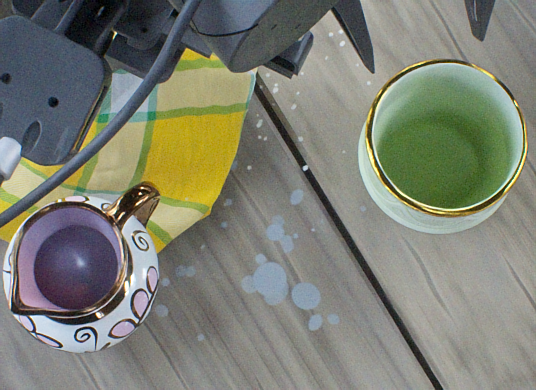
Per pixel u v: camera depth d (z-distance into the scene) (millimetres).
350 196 703
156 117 657
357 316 688
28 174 691
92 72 478
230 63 438
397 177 699
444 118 695
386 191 631
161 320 686
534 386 680
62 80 478
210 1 426
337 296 690
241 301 689
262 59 462
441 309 689
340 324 687
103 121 644
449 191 697
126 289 636
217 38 433
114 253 682
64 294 680
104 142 436
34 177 690
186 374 680
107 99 638
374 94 716
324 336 685
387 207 655
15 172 696
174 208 691
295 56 543
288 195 702
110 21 500
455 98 675
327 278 692
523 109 715
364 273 696
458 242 697
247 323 686
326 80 717
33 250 633
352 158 707
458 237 698
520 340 686
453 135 703
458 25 726
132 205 618
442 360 683
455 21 726
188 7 420
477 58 721
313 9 455
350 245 717
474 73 639
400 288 691
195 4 420
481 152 690
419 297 690
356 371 681
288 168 706
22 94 478
